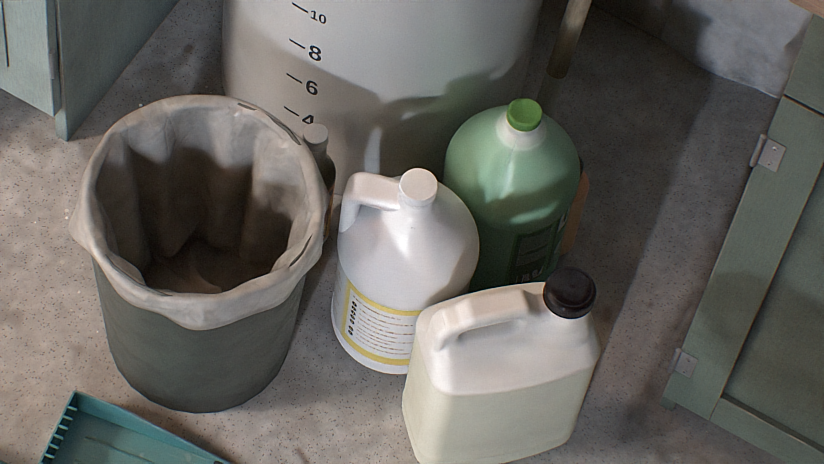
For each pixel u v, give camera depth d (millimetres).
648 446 2672
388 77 2574
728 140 2892
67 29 2648
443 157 2748
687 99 2920
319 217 2448
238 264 2726
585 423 2682
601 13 2979
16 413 2644
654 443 2674
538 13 2673
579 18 2655
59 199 2791
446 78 2595
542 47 2946
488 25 2543
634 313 2759
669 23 2911
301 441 2649
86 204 2435
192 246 2713
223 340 2484
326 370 2697
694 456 2669
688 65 2946
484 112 2628
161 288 2674
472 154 2590
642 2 2925
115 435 2634
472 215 2612
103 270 2426
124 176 2515
